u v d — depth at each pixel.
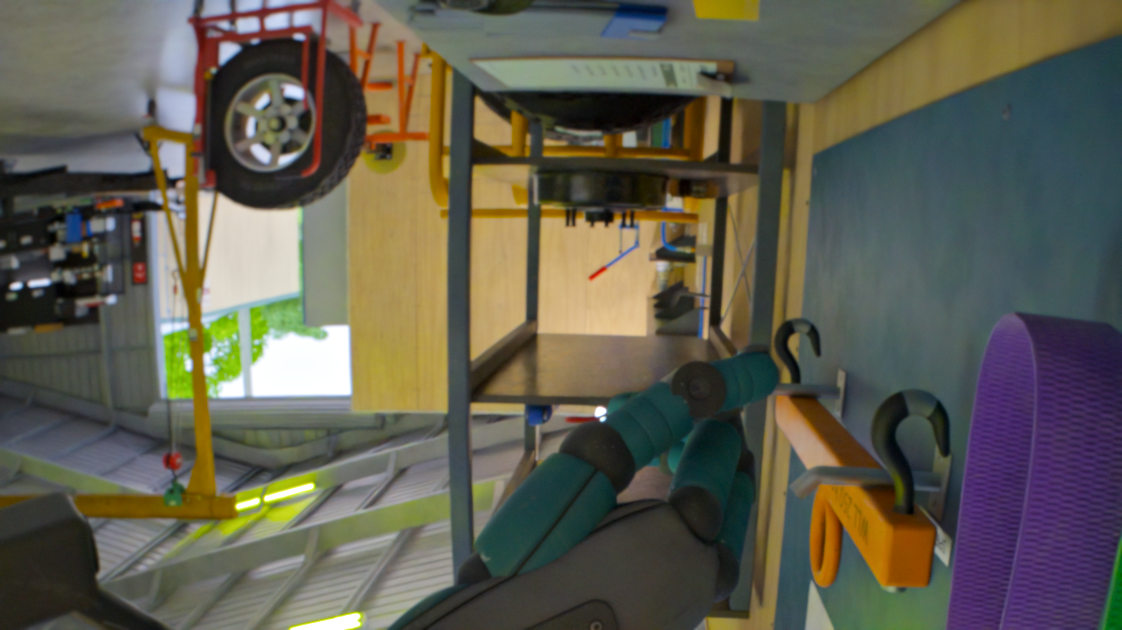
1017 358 0.405
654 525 0.200
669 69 1.013
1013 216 0.549
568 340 2.481
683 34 0.829
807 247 1.313
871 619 0.918
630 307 6.017
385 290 5.903
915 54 0.783
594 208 1.707
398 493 9.687
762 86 1.119
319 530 7.863
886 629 0.861
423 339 6.050
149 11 3.001
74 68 3.746
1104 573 0.375
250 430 13.214
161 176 5.496
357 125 3.394
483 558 0.194
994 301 0.591
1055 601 0.380
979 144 0.601
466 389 1.620
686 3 0.702
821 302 1.207
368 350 6.061
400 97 4.502
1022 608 0.381
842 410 1.069
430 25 0.721
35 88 3.998
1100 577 0.375
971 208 0.627
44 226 11.054
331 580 7.252
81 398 12.759
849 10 0.681
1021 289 0.543
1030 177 0.517
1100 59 0.407
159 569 7.951
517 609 0.187
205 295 15.687
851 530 0.738
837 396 1.073
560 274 5.913
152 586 7.859
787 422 1.073
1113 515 0.363
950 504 0.687
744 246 2.308
